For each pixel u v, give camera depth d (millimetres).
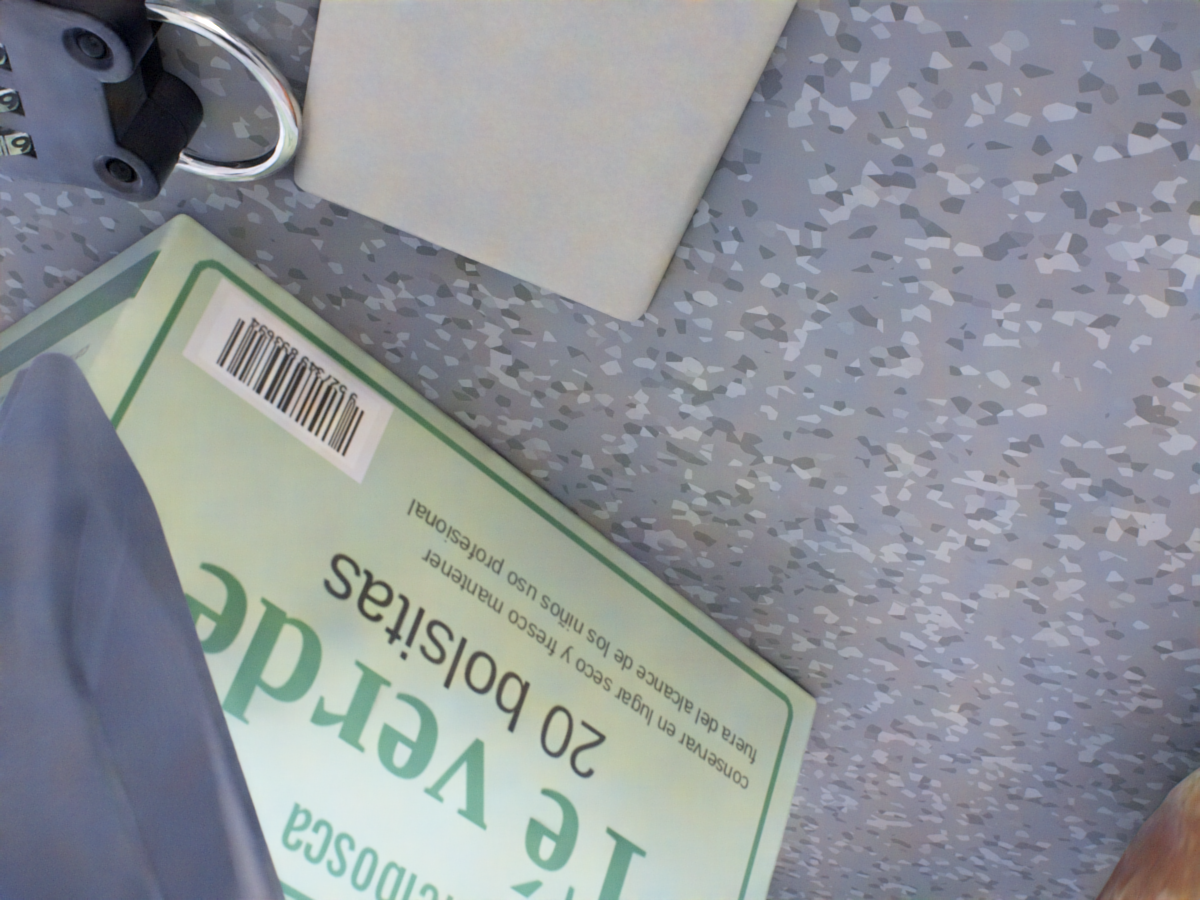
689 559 269
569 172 197
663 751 268
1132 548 233
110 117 201
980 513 237
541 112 190
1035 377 211
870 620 268
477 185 203
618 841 258
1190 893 229
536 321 232
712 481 250
